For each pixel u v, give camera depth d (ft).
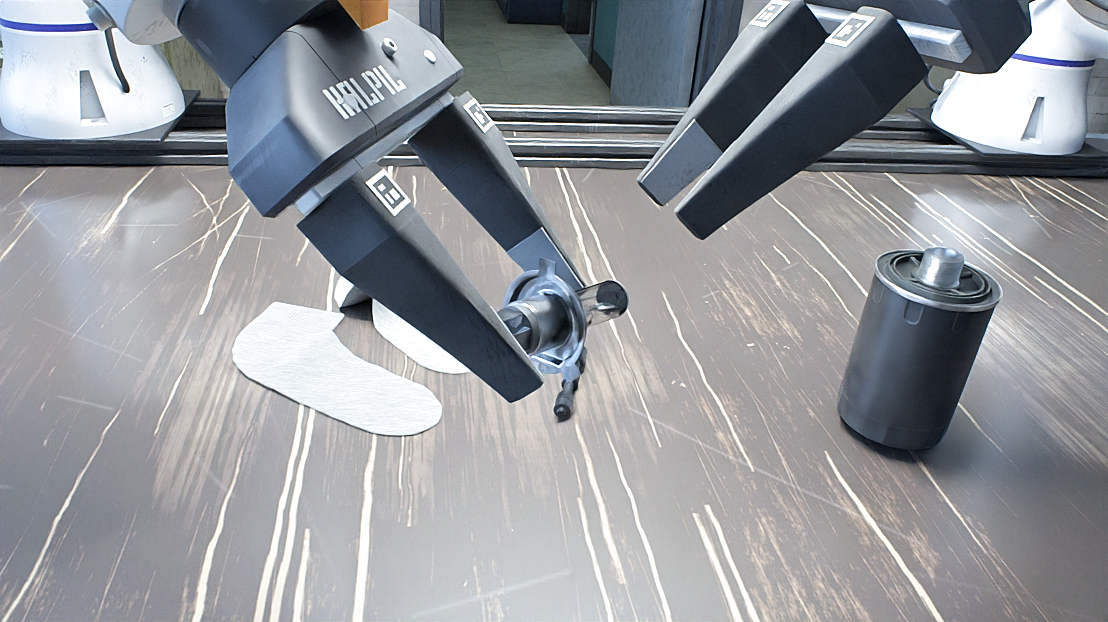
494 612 1.394
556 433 1.824
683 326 2.262
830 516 1.647
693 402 1.957
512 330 1.051
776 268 2.612
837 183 3.329
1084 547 1.608
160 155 3.026
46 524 1.492
